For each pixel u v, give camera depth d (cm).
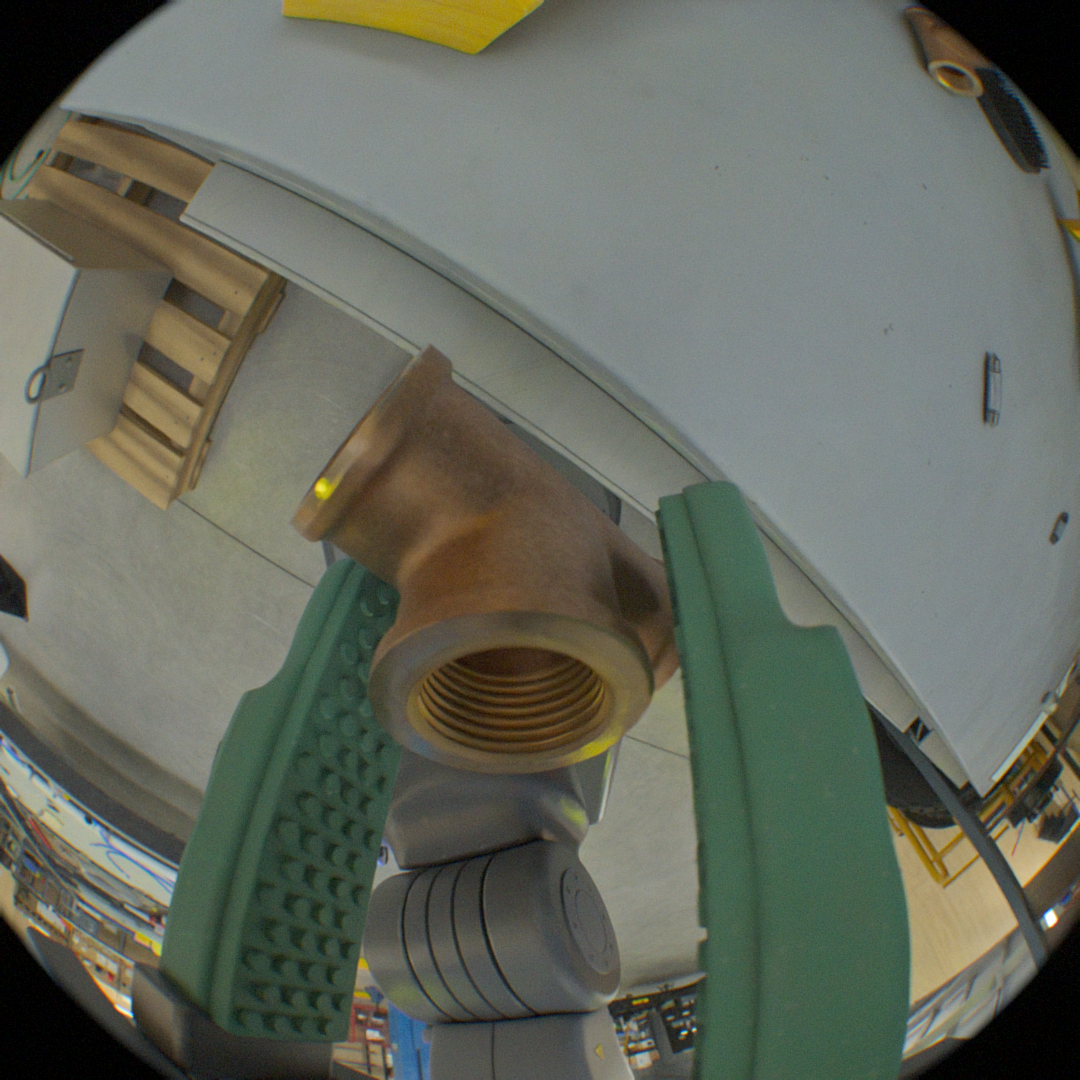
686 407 11.3
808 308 10.4
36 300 29.5
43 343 33.6
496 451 5.4
